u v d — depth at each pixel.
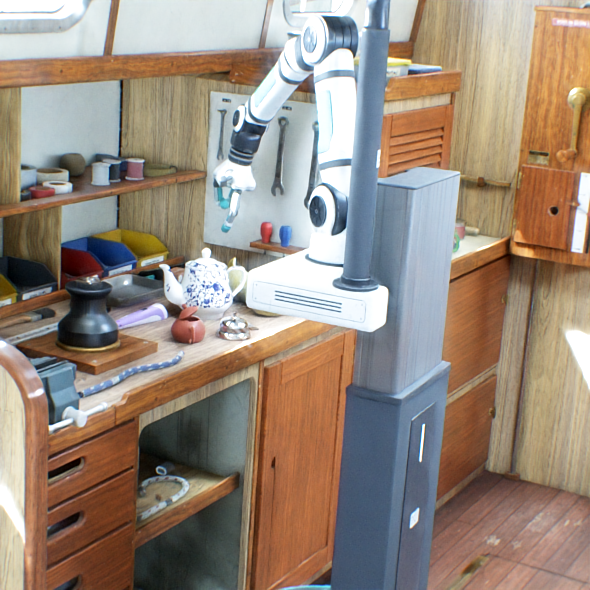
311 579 3.430
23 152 3.295
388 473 2.523
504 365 4.448
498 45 4.232
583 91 3.979
